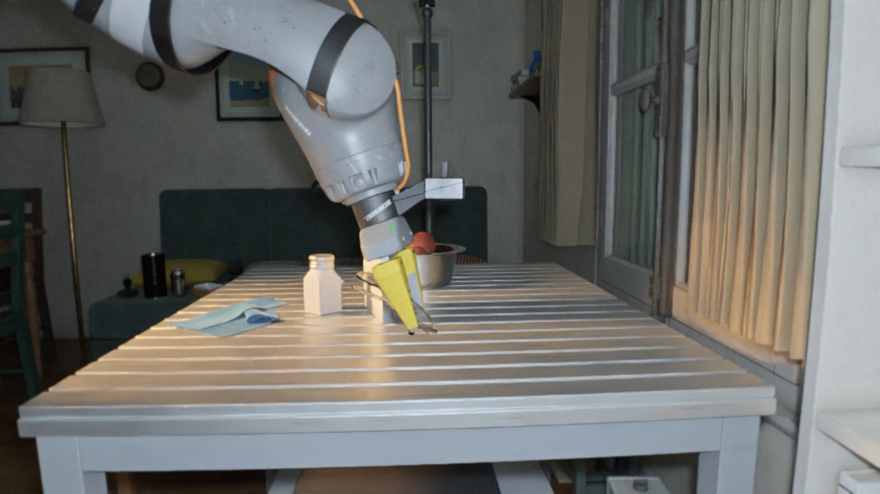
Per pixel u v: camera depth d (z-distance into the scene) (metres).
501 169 3.353
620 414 0.560
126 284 2.496
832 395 0.571
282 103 0.564
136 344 0.739
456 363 0.659
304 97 0.533
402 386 0.587
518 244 3.416
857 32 0.523
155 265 2.446
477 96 3.292
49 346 2.928
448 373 0.625
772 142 0.741
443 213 3.150
